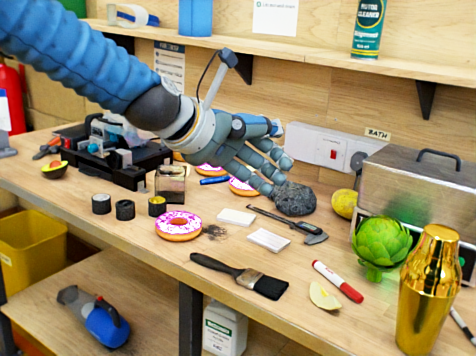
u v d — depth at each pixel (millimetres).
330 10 1206
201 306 1025
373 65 1010
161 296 1787
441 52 1077
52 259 1979
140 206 1154
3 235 2074
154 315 1682
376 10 1023
